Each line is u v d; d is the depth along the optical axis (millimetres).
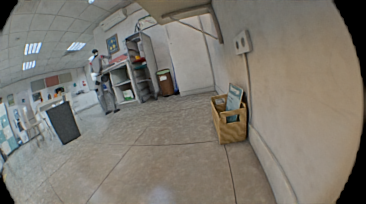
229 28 454
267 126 301
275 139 247
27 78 1639
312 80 91
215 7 515
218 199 256
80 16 1422
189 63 1606
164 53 2193
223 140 508
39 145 950
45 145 926
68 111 956
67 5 842
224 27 521
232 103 565
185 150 556
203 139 607
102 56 1612
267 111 296
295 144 149
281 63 179
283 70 178
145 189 355
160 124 956
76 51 2939
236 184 285
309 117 108
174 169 443
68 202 217
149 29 2065
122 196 319
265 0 127
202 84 1670
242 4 235
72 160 576
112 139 855
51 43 1501
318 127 80
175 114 1105
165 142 672
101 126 1283
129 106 2120
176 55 1604
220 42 653
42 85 2499
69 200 231
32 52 1060
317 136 80
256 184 249
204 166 418
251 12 214
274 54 197
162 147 627
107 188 357
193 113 1017
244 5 228
